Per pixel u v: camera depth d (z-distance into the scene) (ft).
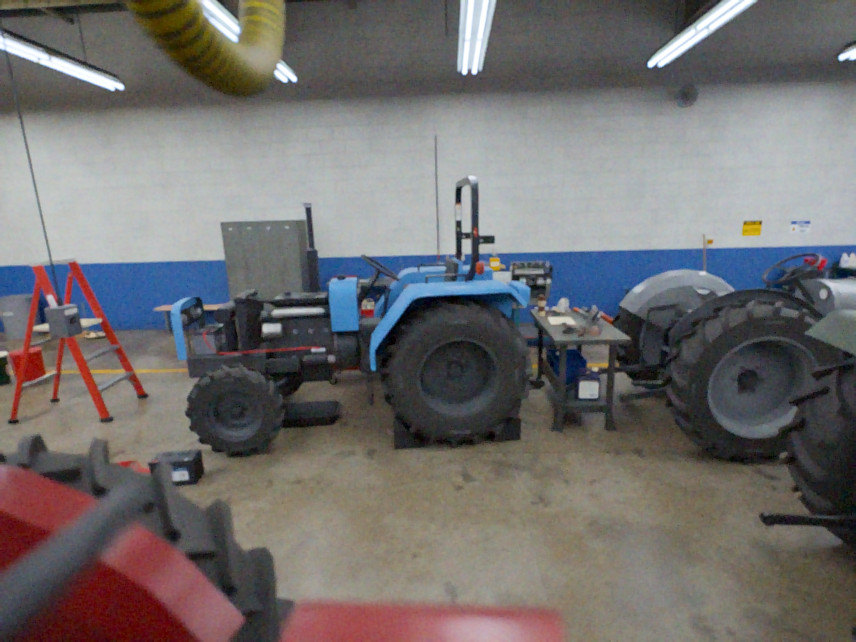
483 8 13.939
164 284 26.189
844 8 21.727
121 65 23.577
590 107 23.174
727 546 8.368
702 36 16.899
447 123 23.615
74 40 23.386
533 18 22.352
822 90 22.575
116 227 25.537
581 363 14.306
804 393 7.916
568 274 25.159
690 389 10.600
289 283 24.338
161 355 21.521
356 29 22.769
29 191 25.261
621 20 22.222
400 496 10.160
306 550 8.578
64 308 9.320
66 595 2.902
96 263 26.060
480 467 11.235
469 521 9.266
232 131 24.117
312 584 7.774
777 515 7.308
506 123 23.504
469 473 10.988
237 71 3.316
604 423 13.372
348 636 1.549
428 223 24.821
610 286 25.221
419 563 8.180
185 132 24.221
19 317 25.219
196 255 25.726
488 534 8.873
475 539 8.746
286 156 24.304
